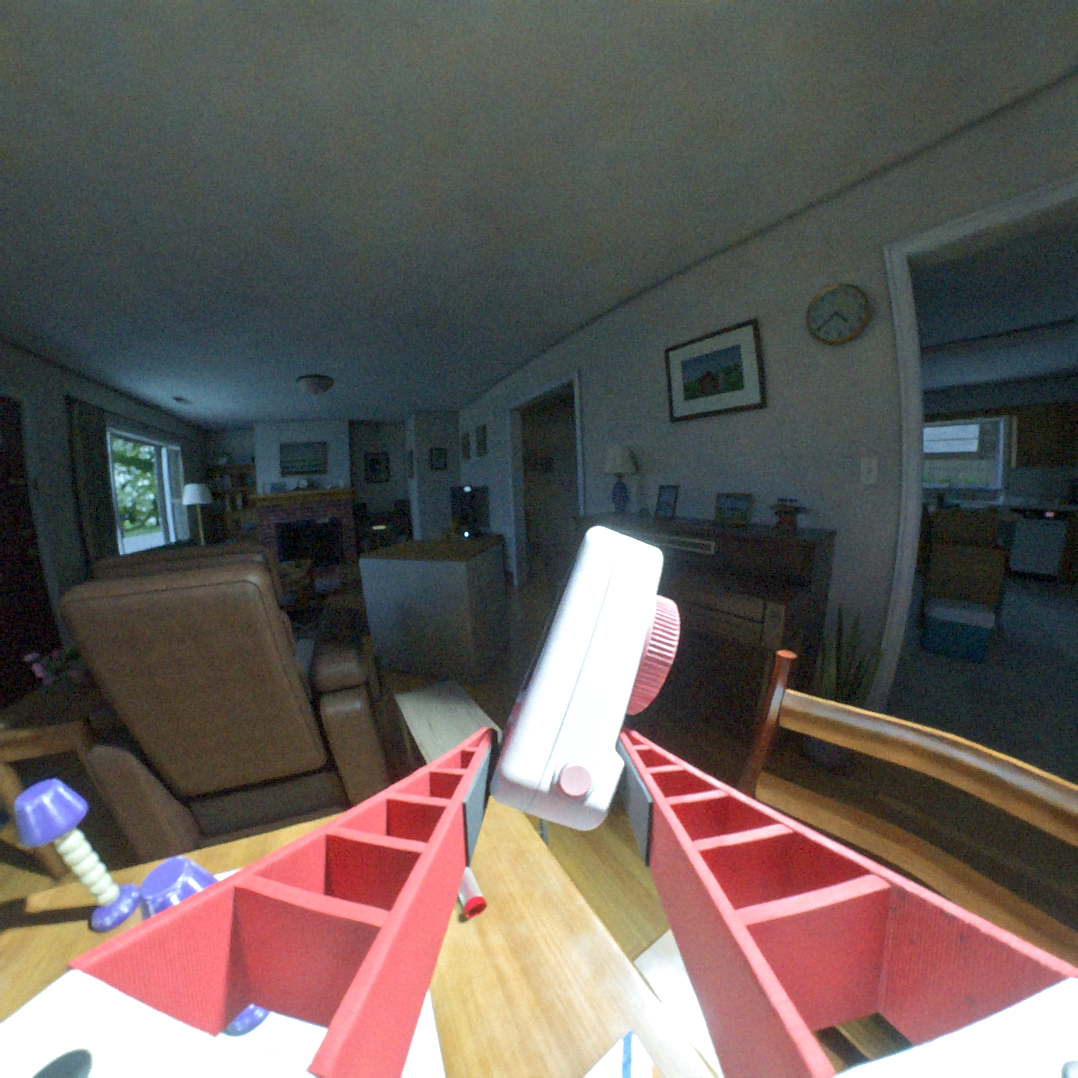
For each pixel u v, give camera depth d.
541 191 1.074
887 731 0.241
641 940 0.553
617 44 0.521
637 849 0.818
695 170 0.916
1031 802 0.137
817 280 1.051
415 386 3.729
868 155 0.696
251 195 0.836
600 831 0.902
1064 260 0.808
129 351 1.564
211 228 0.918
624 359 2.144
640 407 2.090
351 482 5.379
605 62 0.568
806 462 1.260
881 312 0.883
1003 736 0.812
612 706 0.083
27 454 1.226
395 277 1.594
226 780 0.672
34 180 0.490
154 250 0.915
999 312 1.306
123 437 2.253
